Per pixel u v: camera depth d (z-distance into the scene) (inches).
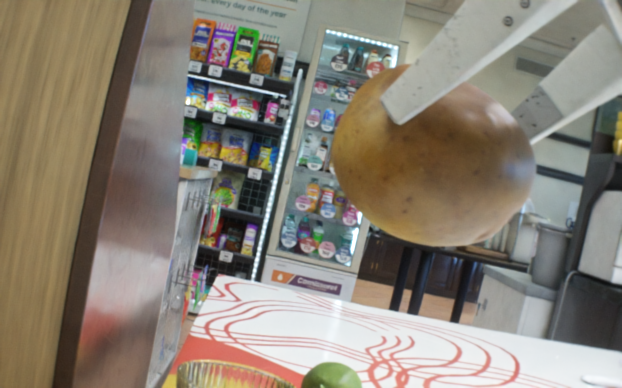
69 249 22.00
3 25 21.79
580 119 337.15
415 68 10.46
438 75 10.22
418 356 45.14
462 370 43.43
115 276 25.65
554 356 54.31
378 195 10.97
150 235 31.20
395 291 204.82
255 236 175.31
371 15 191.02
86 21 21.82
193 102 174.57
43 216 21.96
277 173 170.01
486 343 54.66
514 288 92.23
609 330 69.26
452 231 11.19
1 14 21.78
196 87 176.83
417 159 10.58
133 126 23.44
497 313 97.52
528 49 336.10
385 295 281.64
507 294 95.23
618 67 12.49
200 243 177.13
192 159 110.20
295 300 56.31
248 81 170.21
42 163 21.92
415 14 334.69
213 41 171.18
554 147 337.40
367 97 11.30
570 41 319.08
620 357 59.45
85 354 23.11
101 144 21.92
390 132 10.76
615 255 74.13
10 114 21.87
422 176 10.58
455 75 10.05
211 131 180.04
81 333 22.11
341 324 50.61
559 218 338.29
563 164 337.64
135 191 26.09
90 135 21.91
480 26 9.80
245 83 170.85
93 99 21.88
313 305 55.86
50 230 21.98
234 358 35.41
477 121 10.88
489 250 186.93
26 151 21.91
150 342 37.68
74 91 21.87
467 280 204.64
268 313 48.79
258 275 192.54
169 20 24.87
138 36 21.85
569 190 337.98
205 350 35.61
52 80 21.86
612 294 70.74
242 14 190.46
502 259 178.07
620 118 81.81
